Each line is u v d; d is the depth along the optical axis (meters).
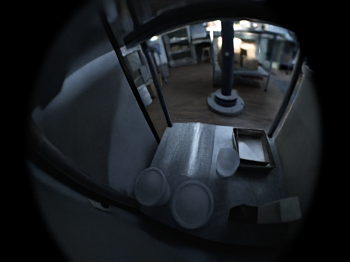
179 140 0.715
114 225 0.256
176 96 1.648
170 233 0.483
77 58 0.125
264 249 0.264
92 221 0.184
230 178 0.458
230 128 0.651
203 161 0.567
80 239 0.093
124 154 0.548
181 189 0.367
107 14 0.067
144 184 0.417
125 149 0.554
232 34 0.582
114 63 0.392
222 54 0.780
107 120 0.420
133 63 1.193
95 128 0.362
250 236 0.261
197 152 0.615
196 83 1.802
